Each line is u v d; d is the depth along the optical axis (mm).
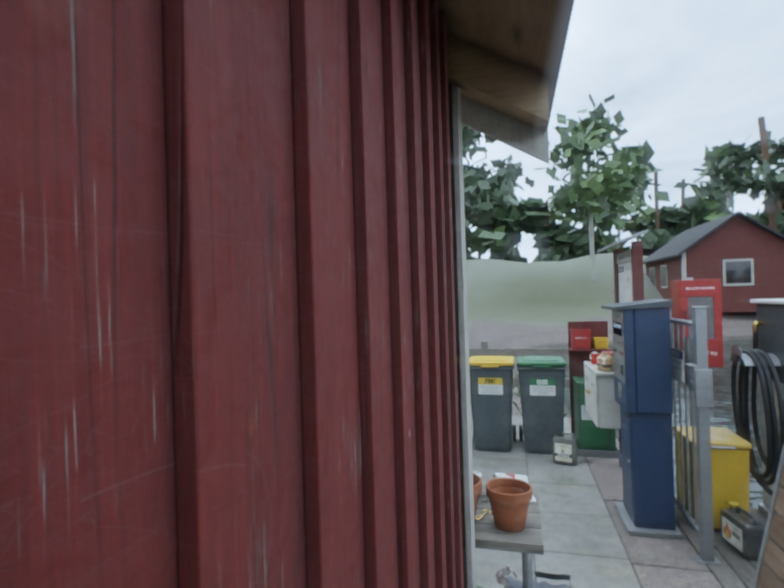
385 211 660
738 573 2771
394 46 681
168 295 240
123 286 212
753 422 3515
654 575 2774
